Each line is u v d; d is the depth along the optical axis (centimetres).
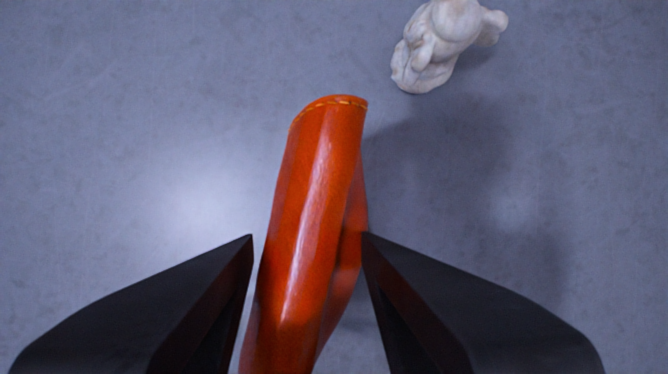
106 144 28.5
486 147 28.9
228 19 28.7
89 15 28.6
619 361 28.9
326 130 12.2
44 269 28.4
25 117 28.4
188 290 9.6
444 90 28.9
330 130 12.2
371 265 13.2
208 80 28.6
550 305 28.8
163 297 9.2
